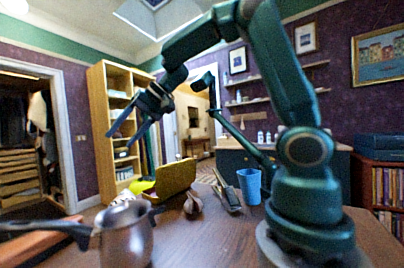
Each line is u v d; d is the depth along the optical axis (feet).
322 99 5.287
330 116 5.209
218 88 7.289
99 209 7.391
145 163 9.022
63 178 7.022
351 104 4.903
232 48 6.850
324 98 5.256
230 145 5.904
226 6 0.774
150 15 8.371
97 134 7.723
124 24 7.215
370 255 0.826
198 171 12.758
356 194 4.295
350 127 4.961
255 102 6.188
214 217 1.286
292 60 0.645
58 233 1.018
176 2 7.739
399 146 3.363
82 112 7.615
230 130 1.561
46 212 7.486
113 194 7.335
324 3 4.992
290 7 5.569
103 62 6.885
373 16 4.494
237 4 0.767
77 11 6.280
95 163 8.042
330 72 5.116
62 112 6.881
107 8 6.242
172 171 1.595
